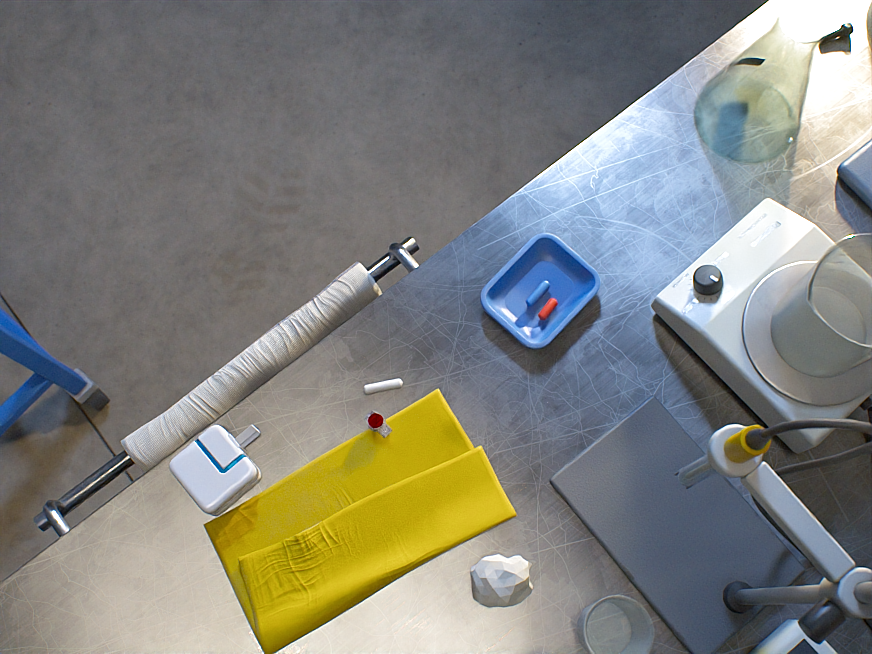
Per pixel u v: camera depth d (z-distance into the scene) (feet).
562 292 2.505
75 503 2.575
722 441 1.661
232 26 6.068
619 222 2.559
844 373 2.287
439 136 5.857
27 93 5.971
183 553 2.359
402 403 2.445
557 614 2.310
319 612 2.290
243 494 2.378
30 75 6.002
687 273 2.424
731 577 2.301
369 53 6.006
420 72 5.968
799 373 2.289
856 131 2.615
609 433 2.392
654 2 6.067
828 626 1.607
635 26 6.027
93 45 6.048
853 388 2.278
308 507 2.381
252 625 2.311
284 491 2.390
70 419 5.452
